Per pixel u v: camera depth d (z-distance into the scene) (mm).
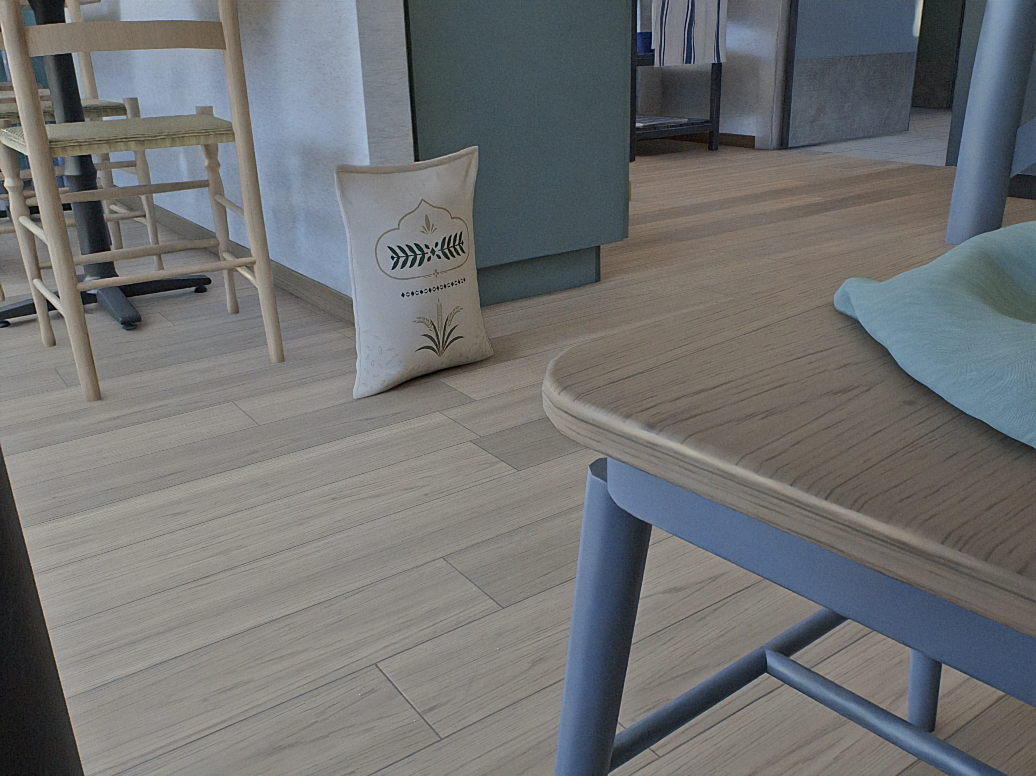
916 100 6417
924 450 333
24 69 1481
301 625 1012
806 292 529
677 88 4999
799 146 4678
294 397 1648
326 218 2046
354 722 868
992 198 608
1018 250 415
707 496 345
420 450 1425
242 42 2217
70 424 1562
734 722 853
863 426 354
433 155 1932
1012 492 302
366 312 1605
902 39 4839
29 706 173
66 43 1494
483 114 1973
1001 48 584
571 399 393
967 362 360
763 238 2736
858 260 2456
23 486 1349
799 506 313
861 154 4342
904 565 288
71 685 929
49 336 1955
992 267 415
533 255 2153
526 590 1063
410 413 1564
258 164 2319
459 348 1721
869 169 3910
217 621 1024
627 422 368
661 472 359
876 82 4813
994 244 421
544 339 1913
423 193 1620
